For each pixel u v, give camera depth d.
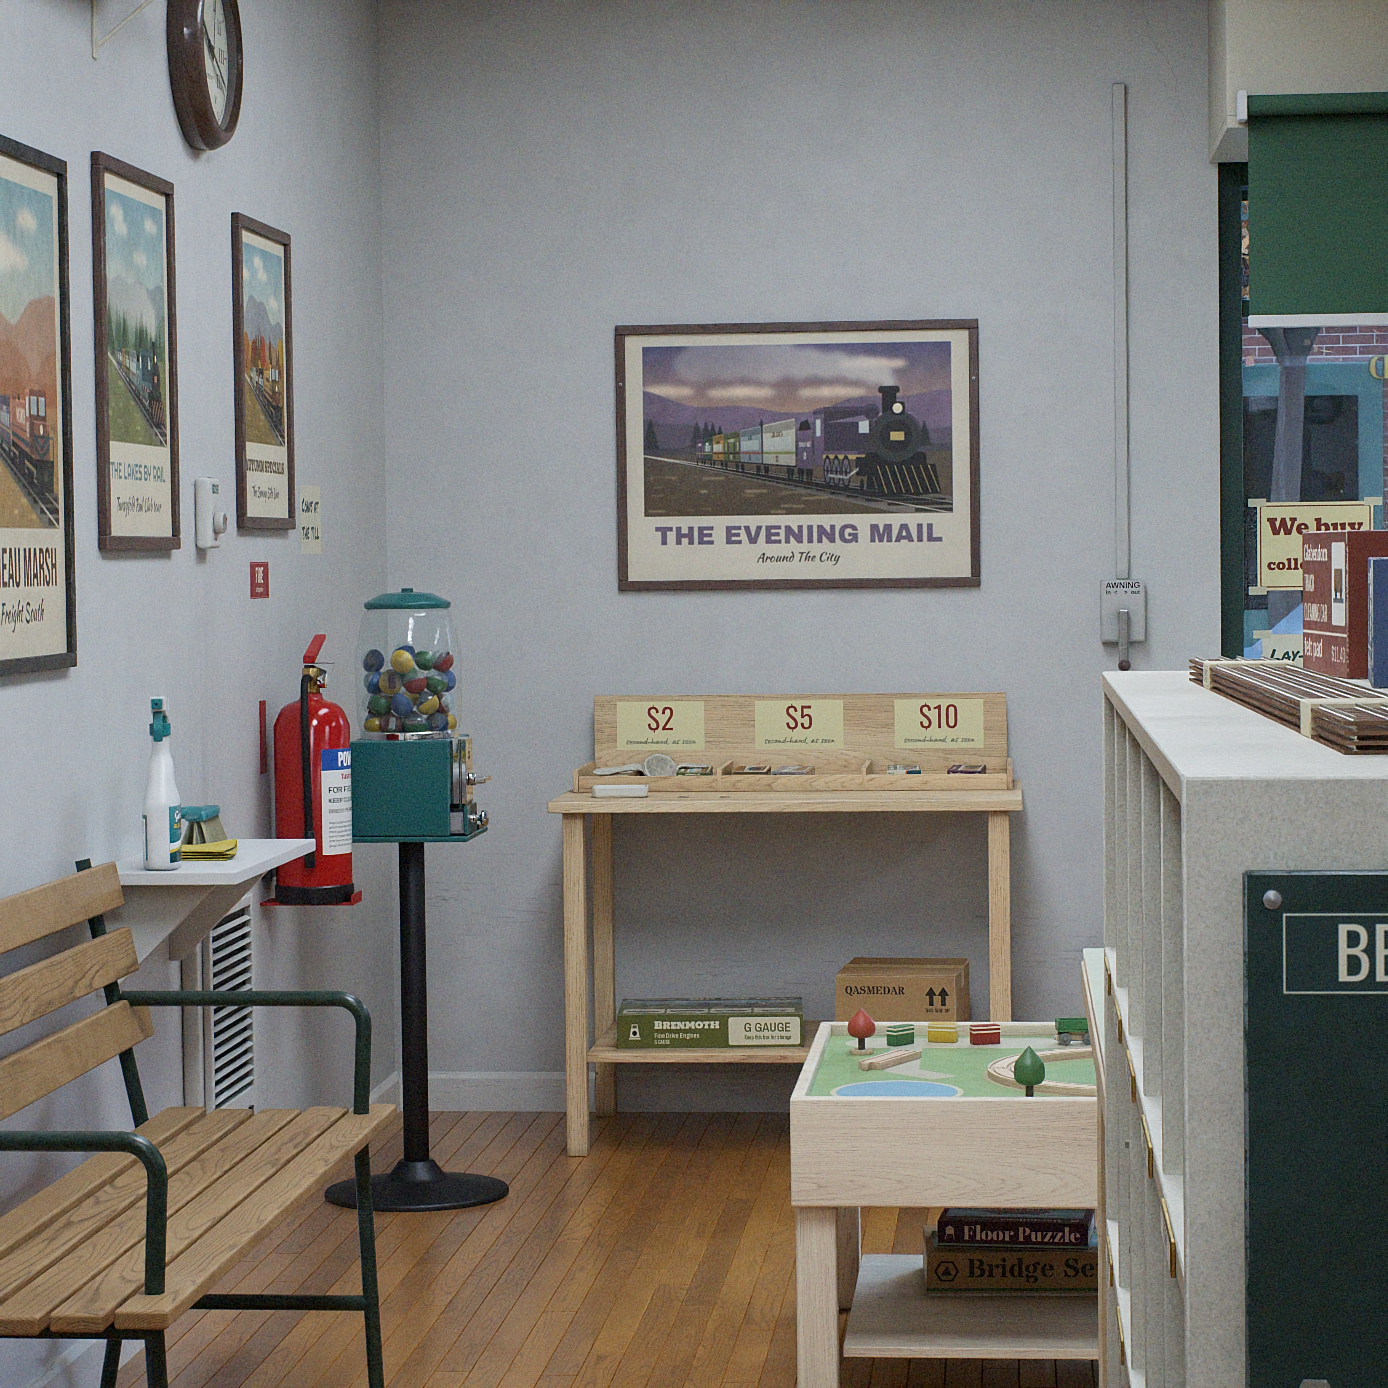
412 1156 6.699
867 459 7.582
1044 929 7.595
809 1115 4.893
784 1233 6.291
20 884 4.834
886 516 7.583
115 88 5.388
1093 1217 5.447
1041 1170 4.864
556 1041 7.711
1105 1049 2.685
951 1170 4.876
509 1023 7.720
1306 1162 1.428
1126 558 7.519
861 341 7.572
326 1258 6.120
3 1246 4.101
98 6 5.292
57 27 5.061
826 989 7.647
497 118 7.635
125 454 5.405
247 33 6.332
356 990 7.302
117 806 5.362
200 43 5.730
